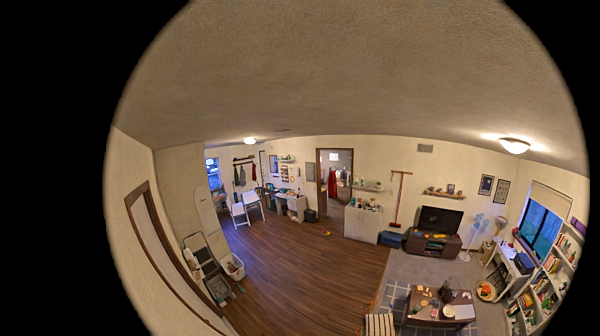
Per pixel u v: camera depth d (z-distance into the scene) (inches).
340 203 212.87
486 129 26.35
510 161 62.57
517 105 7.72
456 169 88.56
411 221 115.35
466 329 32.39
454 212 90.44
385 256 106.47
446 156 89.85
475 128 29.75
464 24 2.60
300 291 72.27
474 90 11.01
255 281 72.18
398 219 120.14
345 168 303.29
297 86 17.82
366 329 47.74
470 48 4.63
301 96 22.64
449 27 3.63
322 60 11.23
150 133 9.67
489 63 4.89
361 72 14.07
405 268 91.72
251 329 38.84
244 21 3.22
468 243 94.83
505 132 21.09
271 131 72.73
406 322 45.02
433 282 74.34
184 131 23.57
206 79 7.99
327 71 13.87
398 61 10.50
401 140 101.93
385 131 79.96
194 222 55.50
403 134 86.60
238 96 16.51
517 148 22.51
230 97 15.79
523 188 51.72
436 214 97.52
